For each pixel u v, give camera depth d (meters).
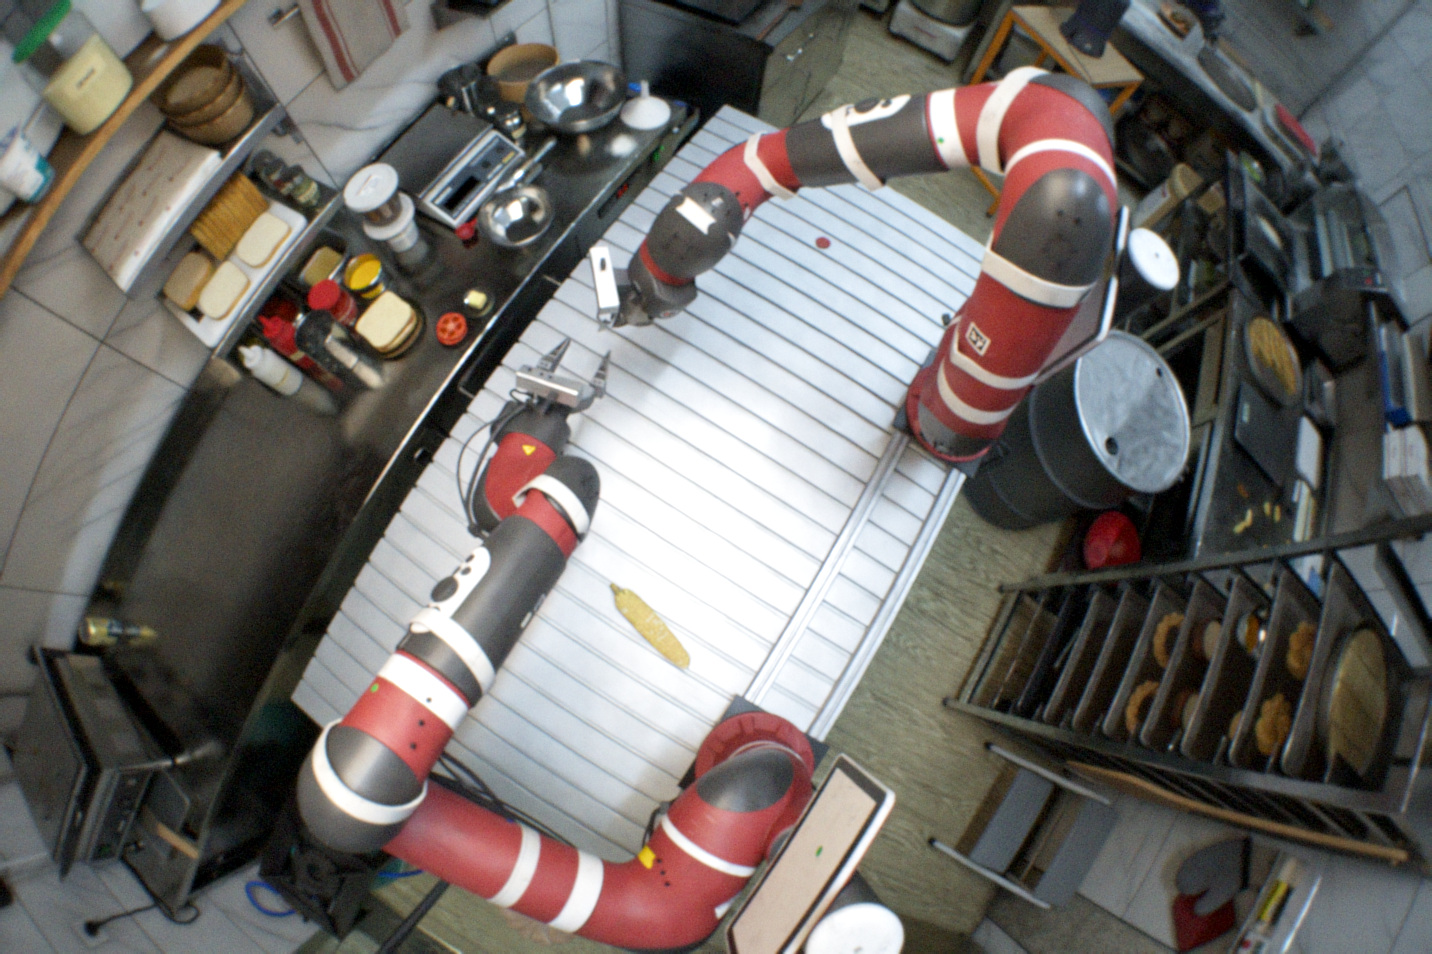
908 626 1.894
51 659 0.745
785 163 0.633
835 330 1.177
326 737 0.405
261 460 1.048
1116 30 1.663
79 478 0.781
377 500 1.081
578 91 1.257
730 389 1.138
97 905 0.651
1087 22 1.338
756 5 1.446
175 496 1.018
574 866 0.570
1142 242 0.519
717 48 1.544
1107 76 1.432
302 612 0.992
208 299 0.806
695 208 0.591
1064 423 1.375
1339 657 0.571
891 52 2.507
